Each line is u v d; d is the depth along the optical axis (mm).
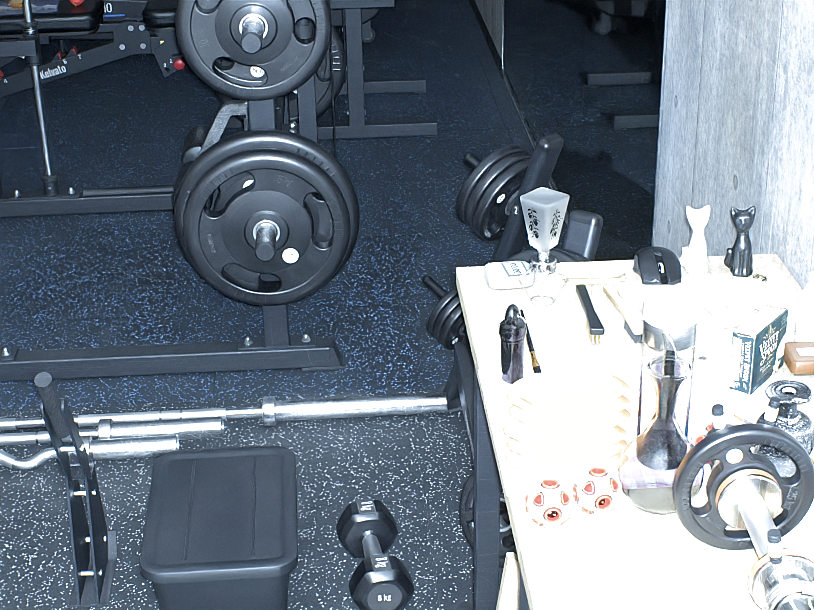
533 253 2600
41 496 3194
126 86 6009
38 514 3129
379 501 2954
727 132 2668
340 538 2928
